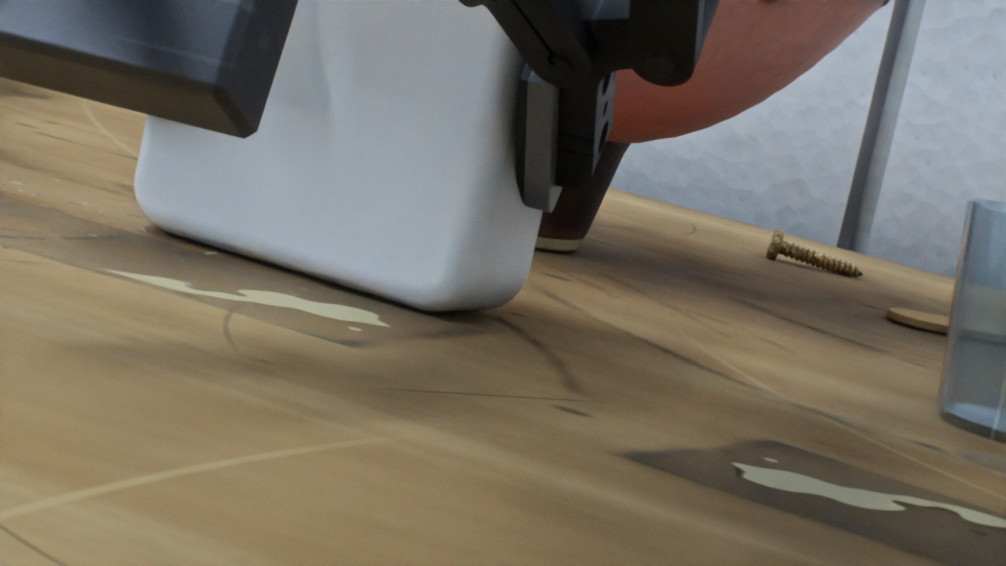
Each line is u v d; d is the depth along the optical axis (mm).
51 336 384
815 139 836
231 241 503
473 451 369
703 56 588
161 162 510
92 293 429
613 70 461
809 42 603
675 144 858
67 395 345
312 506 313
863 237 837
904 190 823
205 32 354
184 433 338
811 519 374
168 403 355
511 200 486
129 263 470
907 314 649
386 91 486
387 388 403
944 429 490
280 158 497
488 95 475
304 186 494
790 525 367
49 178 563
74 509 287
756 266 711
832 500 393
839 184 833
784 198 841
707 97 604
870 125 830
